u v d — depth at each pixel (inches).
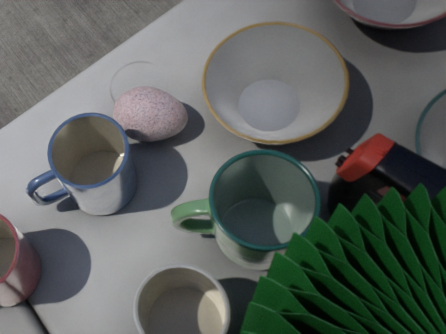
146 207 26.31
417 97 25.12
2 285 23.08
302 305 13.97
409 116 24.92
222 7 28.99
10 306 26.21
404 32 26.28
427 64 25.52
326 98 24.42
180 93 27.89
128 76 28.90
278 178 22.78
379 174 18.77
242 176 23.10
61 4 67.28
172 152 26.94
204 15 29.08
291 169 21.57
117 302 25.13
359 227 13.02
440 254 13.03
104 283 25.55
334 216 14.01
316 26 27.42
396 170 18.56
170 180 26.48
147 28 29.66
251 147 26.12
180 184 26.30
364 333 12.36
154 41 29.25
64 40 65.42
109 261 25.84
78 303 25.52
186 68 28.28
